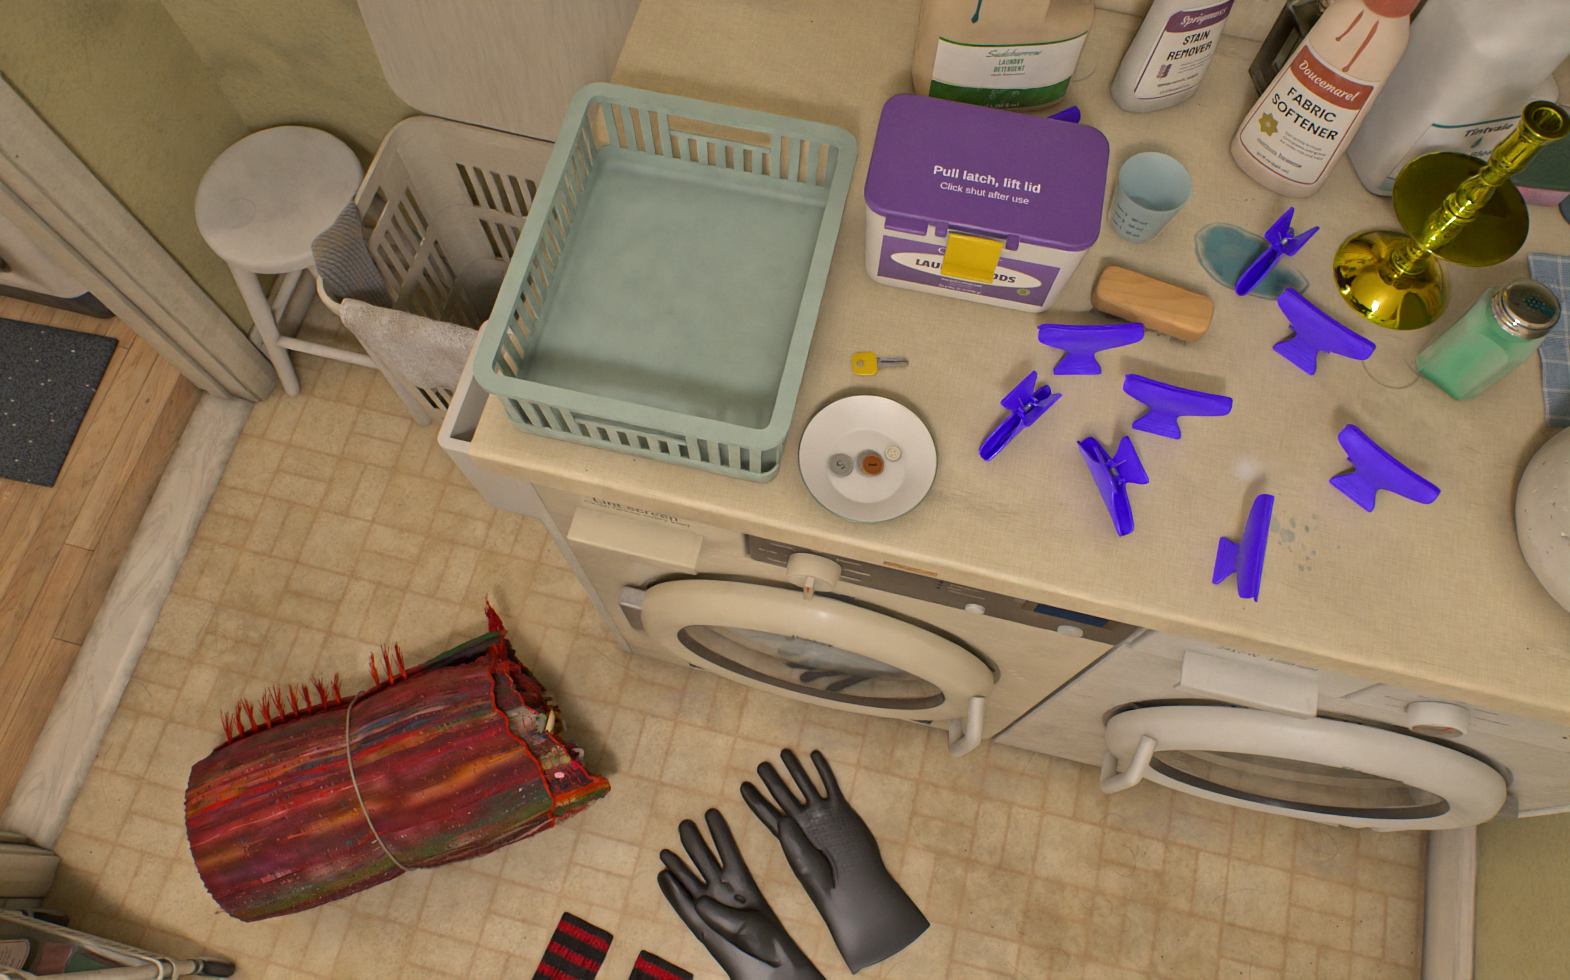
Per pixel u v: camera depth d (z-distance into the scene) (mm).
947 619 1132
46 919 1588
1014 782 1730
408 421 1932
